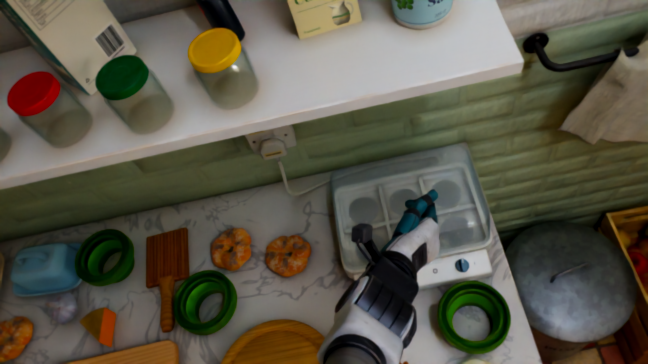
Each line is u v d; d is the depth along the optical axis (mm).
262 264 1064
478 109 1045
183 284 999
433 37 625
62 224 1199
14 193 1070
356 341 490
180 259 1089
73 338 1055
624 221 1565
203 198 1176
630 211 1512
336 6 635
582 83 1019
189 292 1004
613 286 1332
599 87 891
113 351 1025
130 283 1097
